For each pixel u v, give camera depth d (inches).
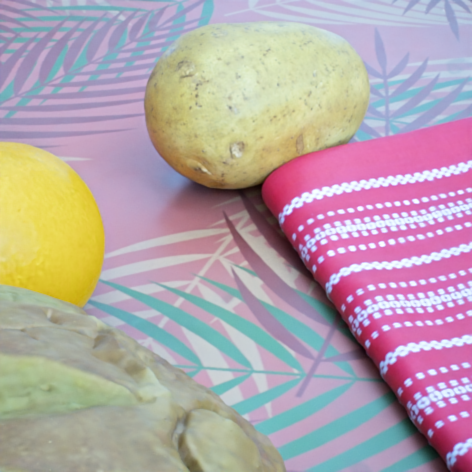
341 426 18.03
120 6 30.28
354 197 21.59
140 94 26.56
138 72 27.40
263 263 21.37
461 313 19.34
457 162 22.55
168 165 24.15
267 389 18.75
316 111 22.19
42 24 29.66
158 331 20.01
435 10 29.20
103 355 14.14
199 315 20.30
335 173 21.97
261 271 21.19
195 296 20.71
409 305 19.37
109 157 24.50
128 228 22.45
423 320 19.16
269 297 20.59
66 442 12.53
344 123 22.75
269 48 21.95
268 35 22.20
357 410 18.28
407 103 25.66
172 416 13.23
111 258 21.72
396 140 22.66
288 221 21.43
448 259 20.46
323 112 22.28
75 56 28.19
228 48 21.75
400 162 22.38
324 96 22.22
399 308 19.26
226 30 22.12
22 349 13.78
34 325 14.39
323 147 22.73
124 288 20.99
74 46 28.61
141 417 13.02
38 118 25.93
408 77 26.58
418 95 25.92
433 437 17.25
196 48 21.87
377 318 19.04
